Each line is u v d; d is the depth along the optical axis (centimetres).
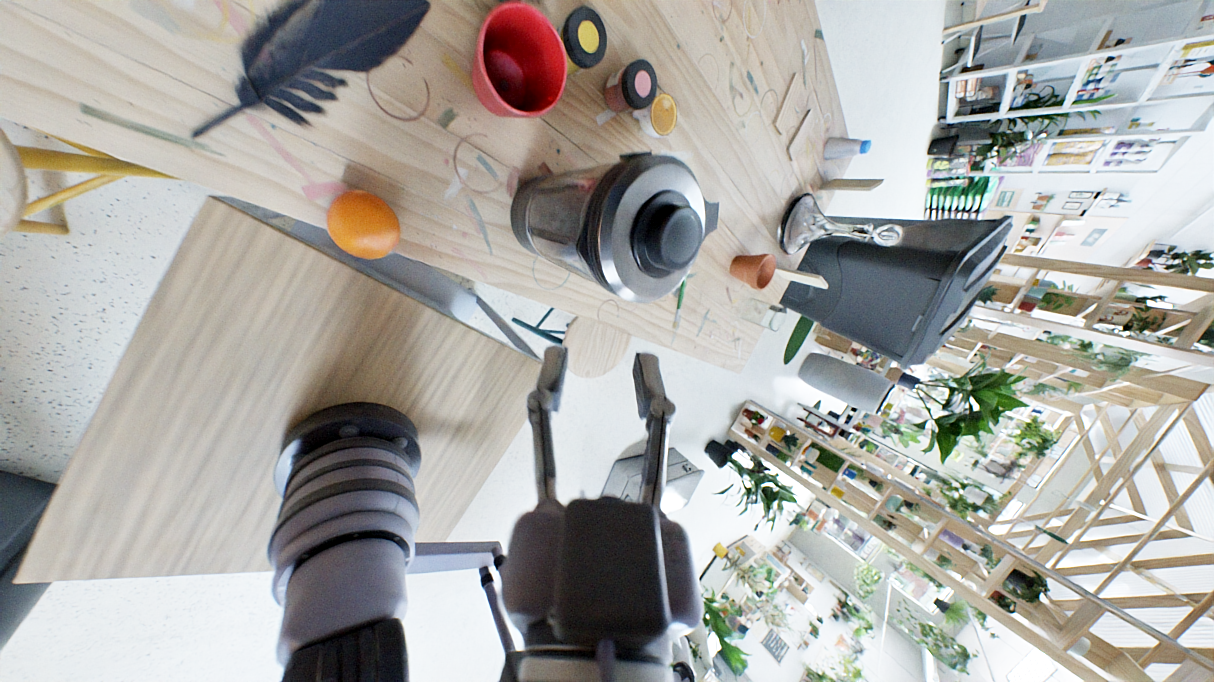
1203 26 189.9
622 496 222.6
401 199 38.6
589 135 48.6
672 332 81.8
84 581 87.4
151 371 32.4
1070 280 525.5
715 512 451.7
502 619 43.4
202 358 34.5
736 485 453.9
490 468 67.9
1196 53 196.0
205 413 36.6
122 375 31.1
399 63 33.0
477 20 35.1
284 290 36.6
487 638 241.2
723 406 303.7
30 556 31.9
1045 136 290.3
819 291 169.9
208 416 36.9
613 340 114.1
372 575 29.9
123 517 35.6
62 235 62.5
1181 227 344.8
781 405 416.1
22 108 21.2
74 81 22.1
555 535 8.3
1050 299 214.8
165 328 31.8
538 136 44.6
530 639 6.9
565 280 57.4
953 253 115.3
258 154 29.8
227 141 28.3
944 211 438.7
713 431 315.4
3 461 69.3
